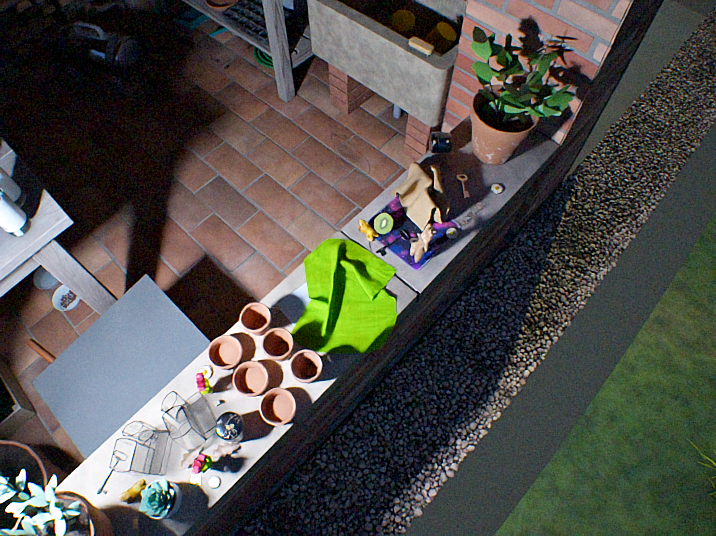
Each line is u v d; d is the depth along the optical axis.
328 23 1.870
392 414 1.712
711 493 1.485
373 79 1.918
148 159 2.250
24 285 1.958
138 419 1.164
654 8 1.350
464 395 1.725
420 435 1.675
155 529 1.051
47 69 2.582
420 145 2.099
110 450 1.131
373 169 2.191
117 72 2.290
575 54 1.288
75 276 1.406
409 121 2.039
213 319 1.875
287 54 2.172
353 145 2.258
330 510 1.559
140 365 1.440
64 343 1.838
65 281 1.387
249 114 2.364
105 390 1.418
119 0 2.744
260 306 1.230
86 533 0.935
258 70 2.509
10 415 1.602
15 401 1.624
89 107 2.425
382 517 1.548
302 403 1.178
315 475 1.617
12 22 2.370
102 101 2.442
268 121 2.339
